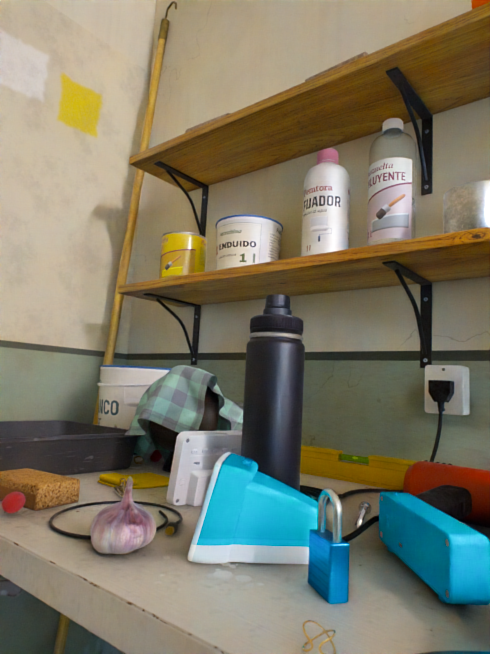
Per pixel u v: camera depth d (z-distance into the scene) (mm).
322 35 1098
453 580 348
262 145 1048
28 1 1215
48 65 1250
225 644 290
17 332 1159
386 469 819
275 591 371
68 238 1273
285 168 1116
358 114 914
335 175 886
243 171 1178
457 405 778
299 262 811
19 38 1193
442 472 622
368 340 928
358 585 391
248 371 584
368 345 927
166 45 1480
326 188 882
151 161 1151
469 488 590
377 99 865
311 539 389
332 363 971
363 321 940
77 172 1302
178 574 394
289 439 560
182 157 1123
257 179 1167
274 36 1193
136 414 865
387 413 885
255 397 569
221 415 857
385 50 759
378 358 910
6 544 457
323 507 391
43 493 566
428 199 889
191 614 326
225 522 424
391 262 738
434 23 928
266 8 1224
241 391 1112
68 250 1271
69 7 1304
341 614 338
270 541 428
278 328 574
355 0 1052
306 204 904
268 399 561
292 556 428
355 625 323
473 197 689
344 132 979
